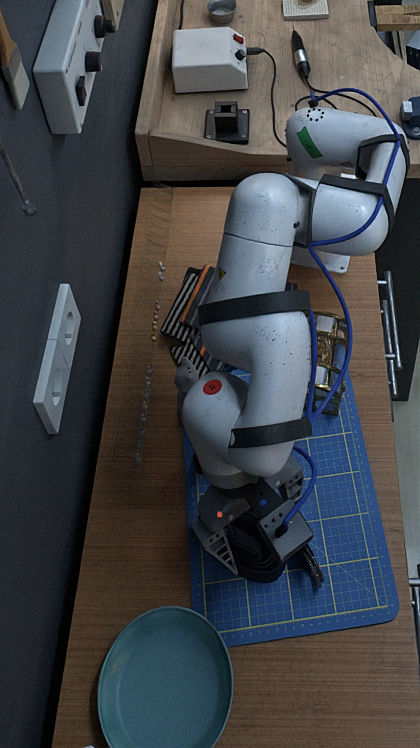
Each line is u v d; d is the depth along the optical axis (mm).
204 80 1524
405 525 1811
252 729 856
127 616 937
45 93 916
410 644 905
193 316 1188
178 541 993
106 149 1256
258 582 954
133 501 1029
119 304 1330
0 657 776
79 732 860
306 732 852
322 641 911
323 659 898
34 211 806
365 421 1093
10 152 827
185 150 1389
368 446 1068
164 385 1142
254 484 867
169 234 1335
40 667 894
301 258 1266
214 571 964
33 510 880
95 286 1172
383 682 881
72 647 917
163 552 985
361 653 901
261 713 866
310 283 1255
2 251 800
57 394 950
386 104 1510
